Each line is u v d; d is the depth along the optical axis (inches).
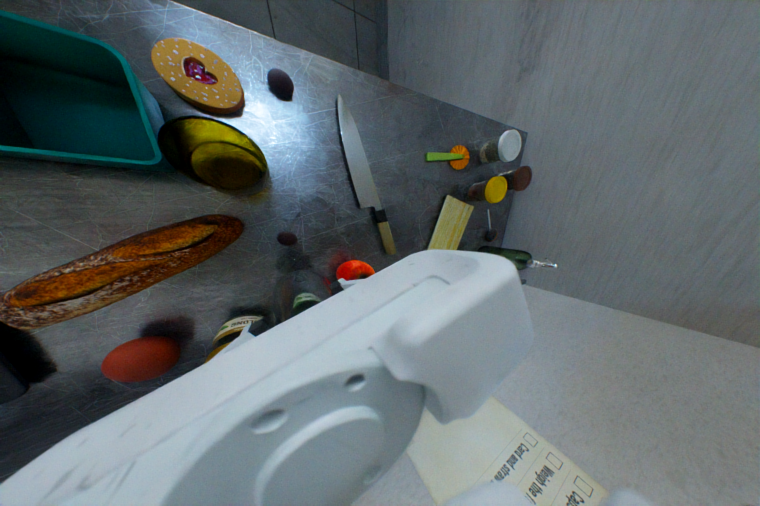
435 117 13.63
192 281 9.78
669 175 13.93
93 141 6.87
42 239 7.10
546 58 17.91
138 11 6.52
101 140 6.95
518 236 23.85
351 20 34.21
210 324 10.86
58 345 8.20
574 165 18.04
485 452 7.66
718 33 11.41
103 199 7.49
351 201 12.60
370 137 11.83
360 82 10.56
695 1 11.74
